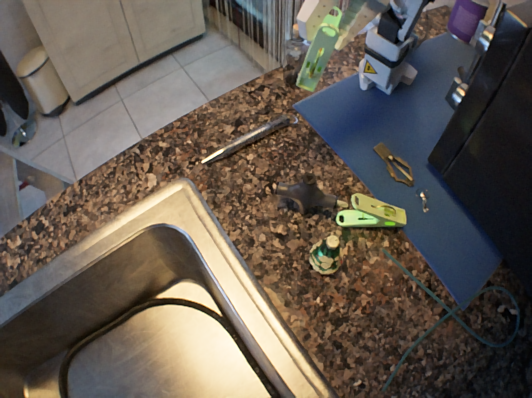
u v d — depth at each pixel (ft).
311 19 0.843
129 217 1.329
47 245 1.283
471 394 0.960
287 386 1.037
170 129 1.544
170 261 1.592
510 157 0.928
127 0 4.624
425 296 1.161
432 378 1.013
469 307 1.125
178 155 1.474
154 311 1.704
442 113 1.571
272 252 1.265
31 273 1.221
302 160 1.447
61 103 5.674
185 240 1.370
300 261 1.246
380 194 1.354
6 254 1.259
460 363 1.026
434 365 1.035
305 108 1.569
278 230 1.305
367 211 1.168
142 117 5.519
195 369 1.565
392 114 1.560
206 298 1.738
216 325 1.672
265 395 1.501
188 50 6.317
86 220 1.337
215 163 1.449
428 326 1.107
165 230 1.356
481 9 1.605
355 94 1.614
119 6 4.618
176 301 1.690
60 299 1.259
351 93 1.617
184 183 1.393
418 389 1.000
